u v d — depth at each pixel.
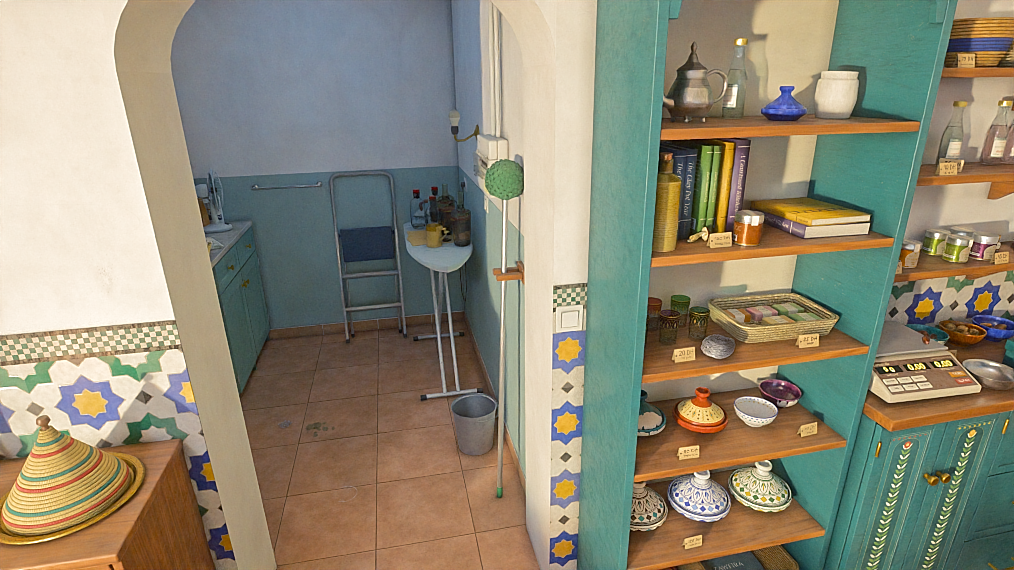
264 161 3.674
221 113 3.525
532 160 1.697
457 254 3.011
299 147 3.689
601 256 1.478
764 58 1.481
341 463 2.739
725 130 1.180
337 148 3.741
